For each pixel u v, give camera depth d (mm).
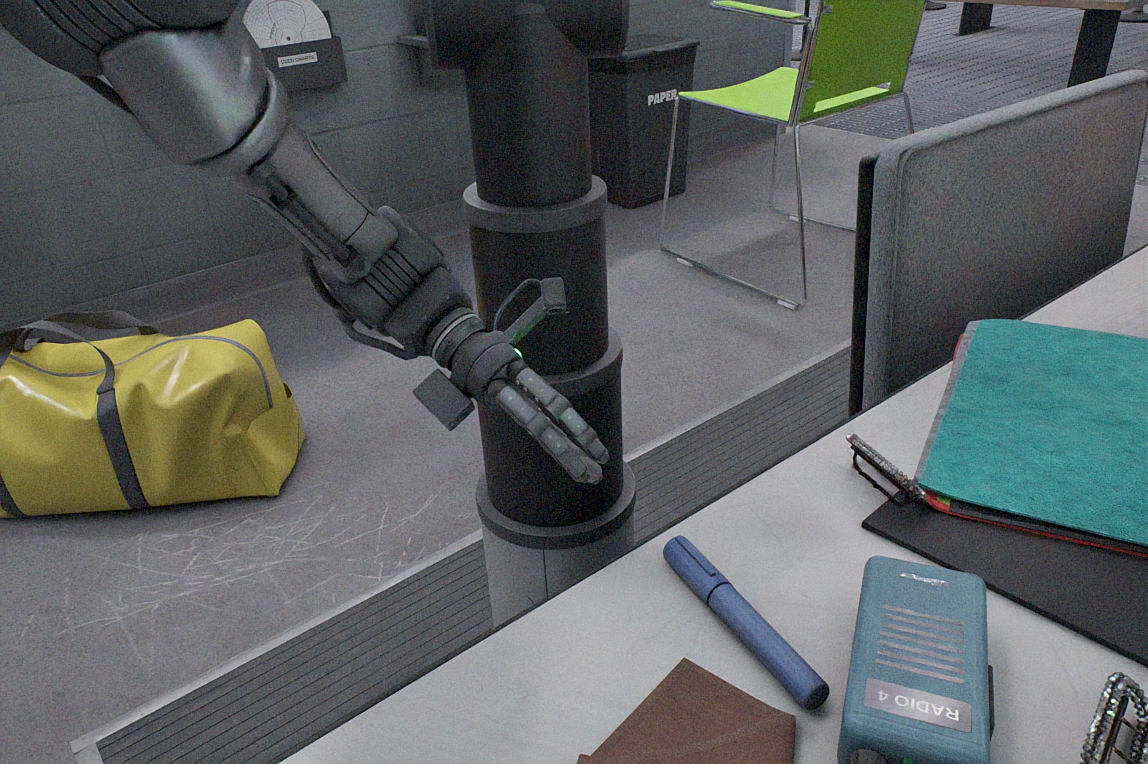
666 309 2590
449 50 608
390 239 513
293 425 1937
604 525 790
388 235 510
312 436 2085
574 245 676
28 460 1748
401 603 1578
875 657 402
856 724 374
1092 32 4445
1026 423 600
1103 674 433
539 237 664
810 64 2308
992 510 531
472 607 1559
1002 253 881
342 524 1788
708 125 3885
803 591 491
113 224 2528
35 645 1543
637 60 3097
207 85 392
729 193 3487
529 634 474
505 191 661
